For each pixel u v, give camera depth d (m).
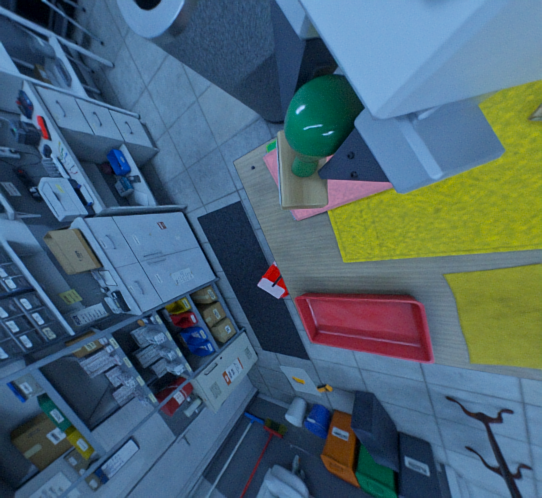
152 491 1.629
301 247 0.485
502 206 0.281
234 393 2.504
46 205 1.453
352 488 1.598
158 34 0.551
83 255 1.266
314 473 1.750
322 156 0.078
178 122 1.573
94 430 1.398
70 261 1.225
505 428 1.234
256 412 2.481
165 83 1.486
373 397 1.643
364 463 1.544
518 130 0.248
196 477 1.874
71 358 1.385
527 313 0.317
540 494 1.291
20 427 1.130
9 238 1.279
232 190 1.572
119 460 1.451
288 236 0.491
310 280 0.511
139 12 0.554
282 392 2.452
